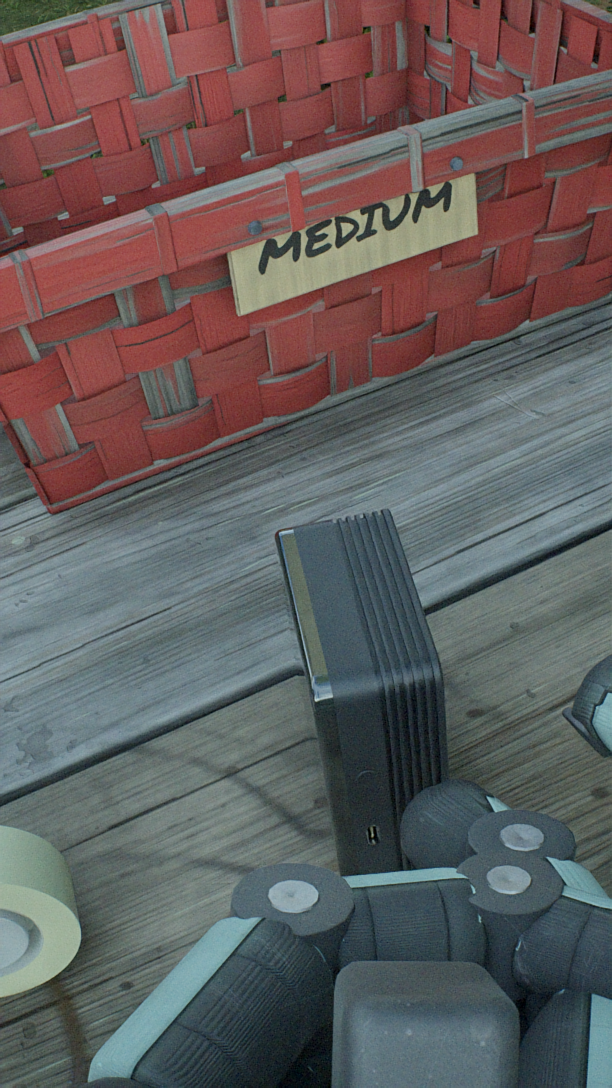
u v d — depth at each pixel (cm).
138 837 38.4
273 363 50.3
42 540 49.2
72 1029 33.6
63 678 43.6
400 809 33.9
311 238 45.5
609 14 52.1
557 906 23.5
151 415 49.2
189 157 64.6
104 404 47.5
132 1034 20.0
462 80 62.8
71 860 38.0
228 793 39.3
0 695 43.4
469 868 24.6
